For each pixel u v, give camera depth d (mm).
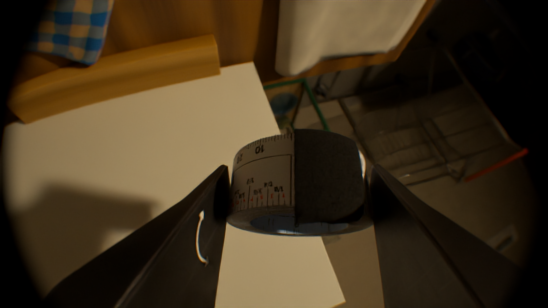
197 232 72
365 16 270
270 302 181
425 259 56
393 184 79
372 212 95
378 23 285
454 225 58
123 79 223
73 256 177
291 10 222
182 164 220
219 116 245
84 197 197
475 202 1713
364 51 327
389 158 1790
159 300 53
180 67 237
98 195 200
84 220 190
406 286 65
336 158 77
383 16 277
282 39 253
